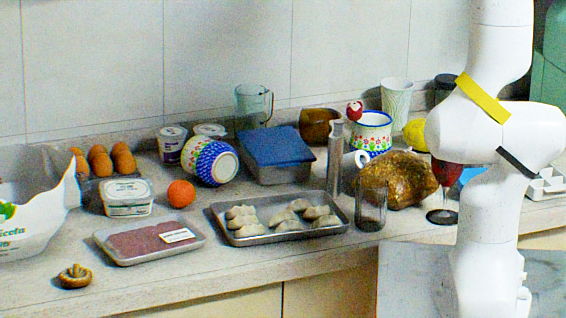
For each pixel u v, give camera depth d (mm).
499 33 2543
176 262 2825
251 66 3341
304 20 3362
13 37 3042
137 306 2729
